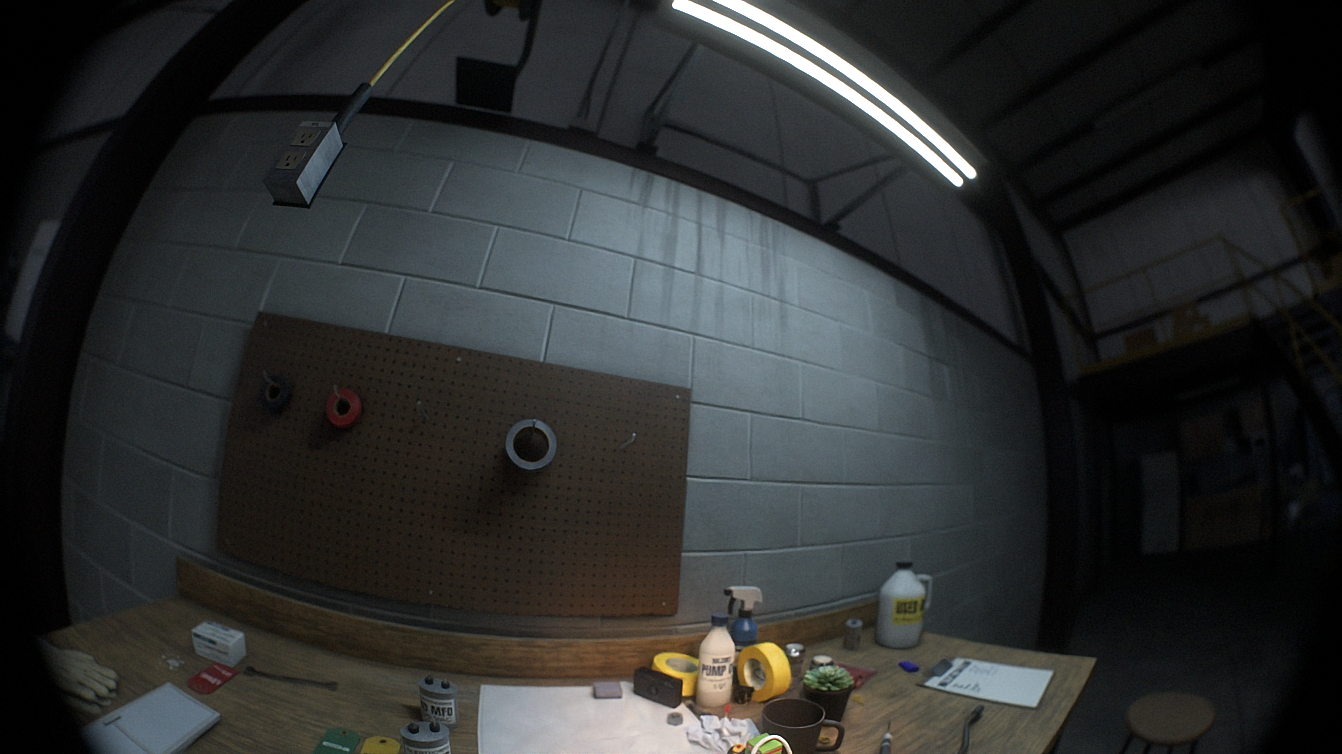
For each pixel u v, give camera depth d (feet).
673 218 3.948
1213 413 8.095
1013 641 5.509
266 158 2.166
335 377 2.270
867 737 1.637
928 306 5.818
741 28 2.474
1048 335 7.944
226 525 1.588
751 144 5.607
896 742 1.516
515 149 3.371
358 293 2.520
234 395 1.822
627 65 5.145
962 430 5.518
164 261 1.512
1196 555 6.621
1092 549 9.828
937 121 3.101
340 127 1.107
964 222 9.287
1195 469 8.829
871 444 4.433
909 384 5.049
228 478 1.681
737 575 3.351
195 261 1.735
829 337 4.506
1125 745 1.080
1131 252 13.623
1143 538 10.258
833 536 3.901
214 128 1.782
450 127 3.115
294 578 1.841
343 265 2.498
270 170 0.854
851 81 2.906
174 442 1.475
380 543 2.182
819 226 4.943
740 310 4.024
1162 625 3.989
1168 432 10.921
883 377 4.808
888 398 4.761
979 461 5.630
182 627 0.876
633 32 5.476
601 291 3.428
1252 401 5.511
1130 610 5.791
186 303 1.670
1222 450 6.983
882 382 4.781
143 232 1.314
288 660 1.364
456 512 2.480
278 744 0.684
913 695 2.043
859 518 4.111
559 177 3.508
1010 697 1.588
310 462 2.063
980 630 4.932
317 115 2.463
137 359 1.294
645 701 2.225
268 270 2.147
